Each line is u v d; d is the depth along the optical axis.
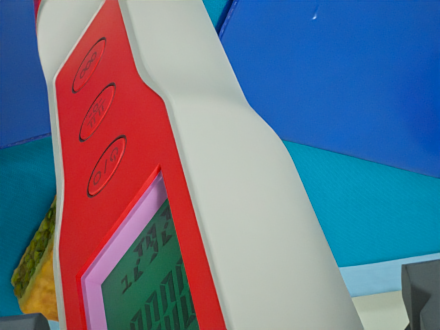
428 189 0.489
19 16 0.378
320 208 0.480
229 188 0.119
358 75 0.432
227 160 0.123
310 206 0.131
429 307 0.095
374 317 0.569
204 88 0.137
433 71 0.440
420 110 0.451
